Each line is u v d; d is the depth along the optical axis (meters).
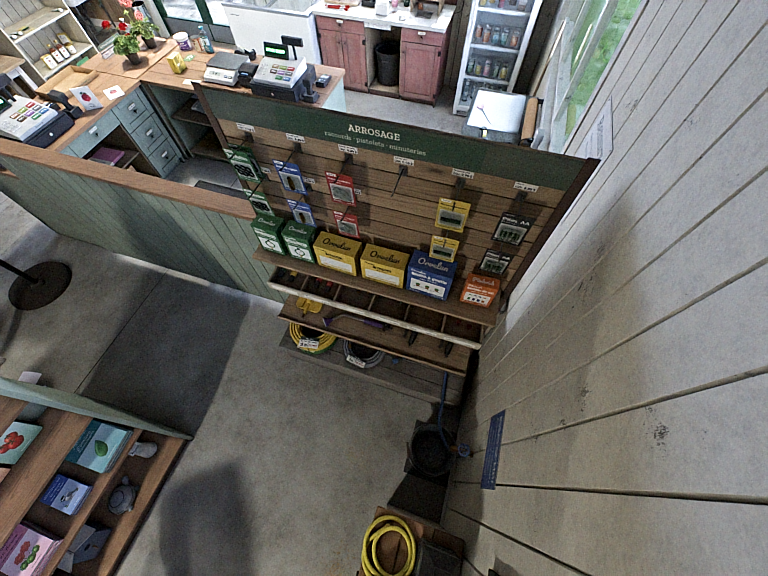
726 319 0.477
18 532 1.656
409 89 4.165
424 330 1.750
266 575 1.995
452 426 2.392
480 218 1.242
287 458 2.304
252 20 3.954
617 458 0.626
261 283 2.601
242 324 2.810
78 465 1.858
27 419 1.636
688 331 0.540
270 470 2.269
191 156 3.875
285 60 2.805
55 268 3.077
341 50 4.025
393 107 4.296
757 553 0.361
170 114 3.419
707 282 0.529
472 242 1.368
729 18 0.654
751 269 0.465
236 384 2.561
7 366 2.655
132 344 2.734
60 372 2.625
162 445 2.247
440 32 3.544
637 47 1.070
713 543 0.410
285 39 2.682
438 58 3.760
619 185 0.928
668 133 0.756
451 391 2.225
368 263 1.478
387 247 1.589
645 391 0.601
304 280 1.951
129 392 2.541
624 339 0.708
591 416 0.752
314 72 2.961
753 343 0.428
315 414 2.445
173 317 2.850
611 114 1.125
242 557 2.039
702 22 0.743
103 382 2.582
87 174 2.020
